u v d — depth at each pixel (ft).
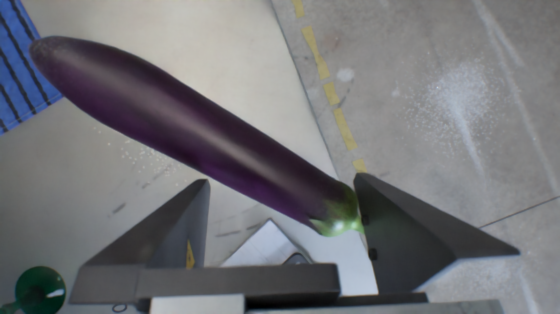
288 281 0.253
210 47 1.459
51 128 1.462
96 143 1.459
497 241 0.298
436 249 0.313
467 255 0.279
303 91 1.452
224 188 1.450
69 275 1.452
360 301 0.317
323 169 1.446
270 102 1.453
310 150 1.448
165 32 1.463
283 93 1.453
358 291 1.437
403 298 0.319
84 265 0.279
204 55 1.459
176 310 0.240
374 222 0.495
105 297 0.260
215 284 0.252
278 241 1.405
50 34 1.468
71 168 1.458
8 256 1.456
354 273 1.438
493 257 0.279
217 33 1.460
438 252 0.309
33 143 1.462
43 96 1.451
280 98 1.453
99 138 1.459
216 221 1.448
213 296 0.246
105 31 1.466
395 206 0.411
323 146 1.448
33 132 1.463
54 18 1.469
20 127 1.464
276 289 0.249
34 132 1.463
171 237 0.350
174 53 1.461
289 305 0.287
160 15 1.464
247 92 1.455
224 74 1.457
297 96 1.452
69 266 1.452
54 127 1.462
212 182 1.451
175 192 1.452
